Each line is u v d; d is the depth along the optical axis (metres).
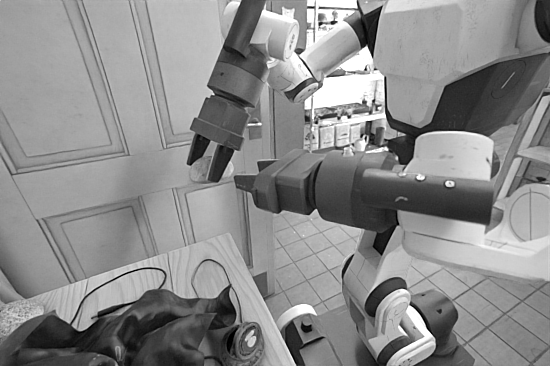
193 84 0.853
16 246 0.795
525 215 0.257
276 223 2.012
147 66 0.771
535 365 1.156
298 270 1.603
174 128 0.879
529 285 1.502
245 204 1.132
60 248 0.867
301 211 0.313
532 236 0.246
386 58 0.556
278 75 0.564
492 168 0.683
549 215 0.235
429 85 0.488
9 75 0.655
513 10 0.380
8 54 0.642
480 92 0.451
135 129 0.817
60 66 0.688
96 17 0.677
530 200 0.254
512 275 0.216
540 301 1.418
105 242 0.919
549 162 1.669
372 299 0.706
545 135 1.908
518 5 0.380
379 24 0.552
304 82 0.647
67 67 0.695
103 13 0.680
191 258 0.538
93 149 0.799
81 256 0.901
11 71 0.654
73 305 0.447
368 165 0.268
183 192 0.990
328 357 0.992
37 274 0.852
